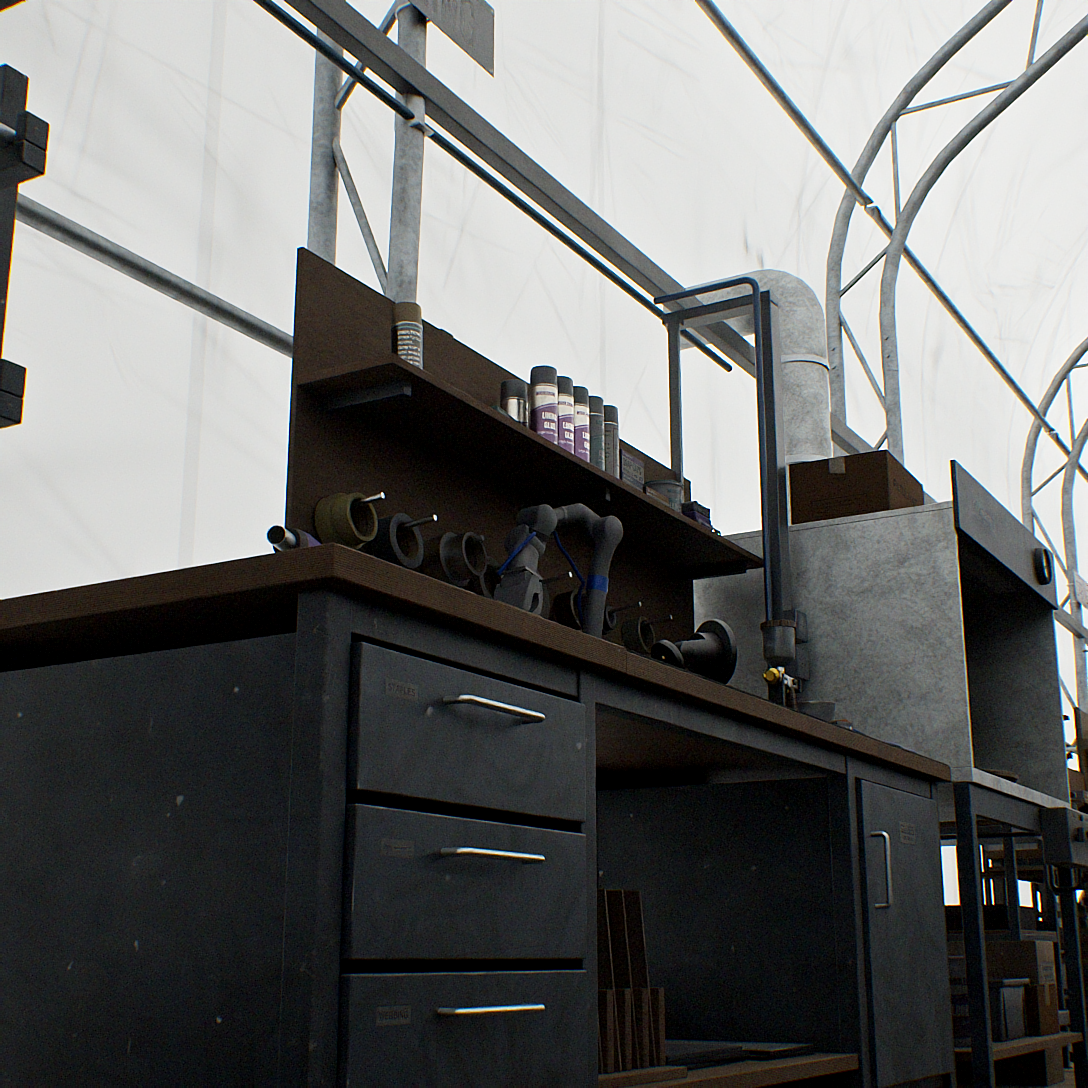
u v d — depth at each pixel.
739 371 6.110
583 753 2.325
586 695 2.382
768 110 6.506
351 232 3.887
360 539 2.942
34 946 1.996
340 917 1.790
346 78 3.960
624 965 2.577
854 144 7.183
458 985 1.959
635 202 5.449
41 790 2.055
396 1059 1.827
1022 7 7.233
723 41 6.086
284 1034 1.738
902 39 6.952
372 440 3.162
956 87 7.452
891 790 3.593
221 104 3.504
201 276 3.365
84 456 2.995
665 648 2.764
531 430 3.280
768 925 3.412
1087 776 9.124
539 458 3.406
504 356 4.485
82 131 3.109
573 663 2.355
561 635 2.277
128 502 3.082
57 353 2.973
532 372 3.467
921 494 4.698
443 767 1.994
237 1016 1.798
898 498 4.443
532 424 3.432
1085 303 9.933
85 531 2.972
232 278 3.456
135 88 3.262
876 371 7.770
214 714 1.923
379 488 3.161
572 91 5.121
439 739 1.995
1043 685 5.126
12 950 2.016
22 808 2.066
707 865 3.520
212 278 3.396
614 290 5.200
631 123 5.510
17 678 2.130
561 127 5.013
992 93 7.642
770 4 6.233
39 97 3.019
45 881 2.013
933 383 8.660
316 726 1.815
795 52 6.508
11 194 2.424
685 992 3.478
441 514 3.351
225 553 3.313
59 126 3.056
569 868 2.242
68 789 2.029
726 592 4.502
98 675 2.047
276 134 3.668
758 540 4.486
